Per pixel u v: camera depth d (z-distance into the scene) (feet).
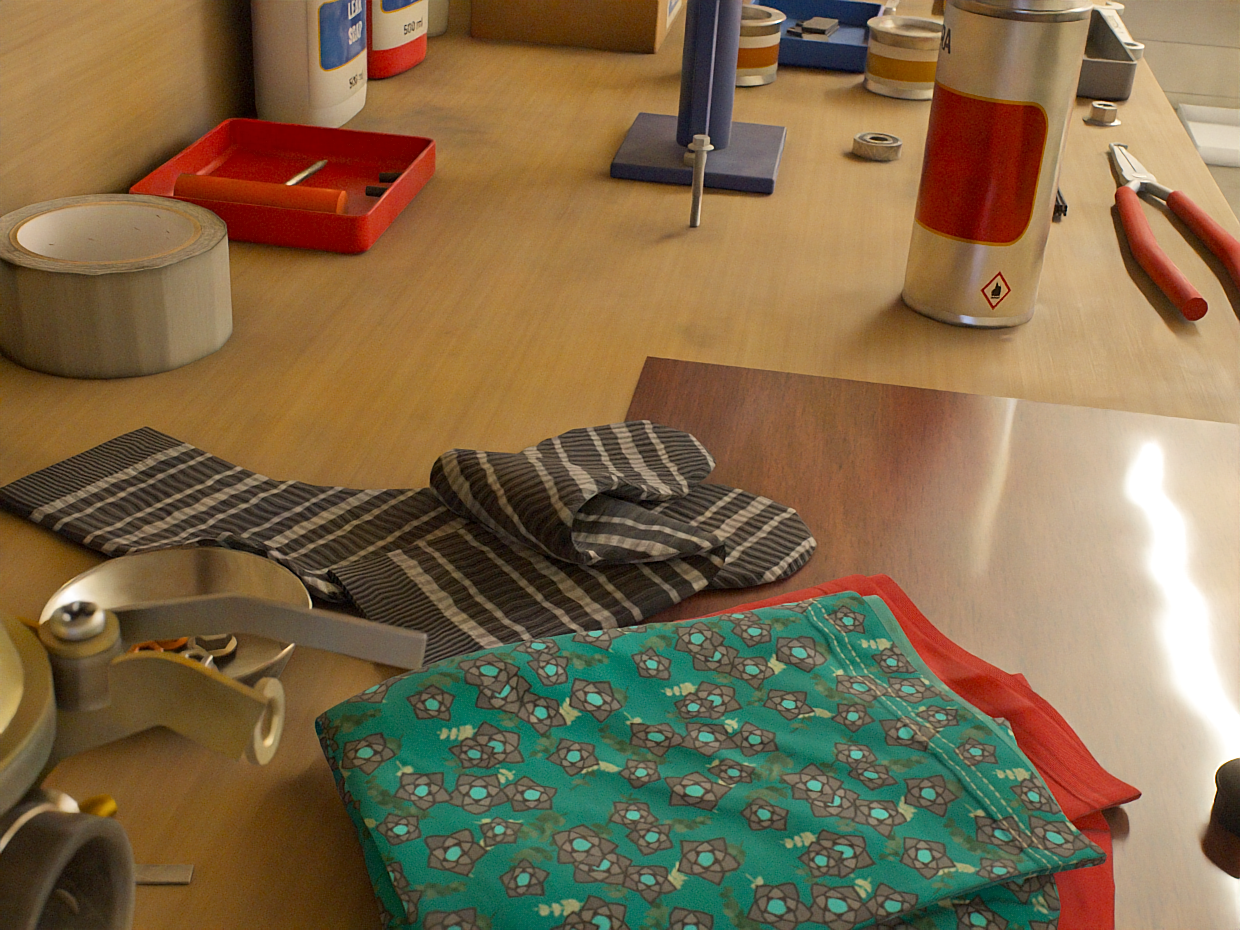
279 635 0.780
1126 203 3.120
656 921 1.302
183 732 0.771
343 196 2.787
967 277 2.571
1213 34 15.386
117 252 2.474
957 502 2.072
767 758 1.489
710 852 1.371
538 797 1.418
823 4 4.553
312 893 1.383
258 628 0.780
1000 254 2.548
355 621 0.771
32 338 2.243
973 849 1.401
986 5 2.391
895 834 1.409
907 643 1.678
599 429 2.169
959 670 1.683
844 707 1.565
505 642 1.707
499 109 3.602
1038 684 1.718
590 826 1.390
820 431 2.234
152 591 1.738
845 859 1.377
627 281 2.707
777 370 2.416
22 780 0.686
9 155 2.484
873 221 3.056
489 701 1.502
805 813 1.422
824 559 1.926
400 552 1.829
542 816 1.394
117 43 2.804
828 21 4.435
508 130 3.459
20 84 2.491
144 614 0.788
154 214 2.441
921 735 1.533
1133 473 2.173
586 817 1.400
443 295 2.606
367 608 1.731
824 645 1.653
